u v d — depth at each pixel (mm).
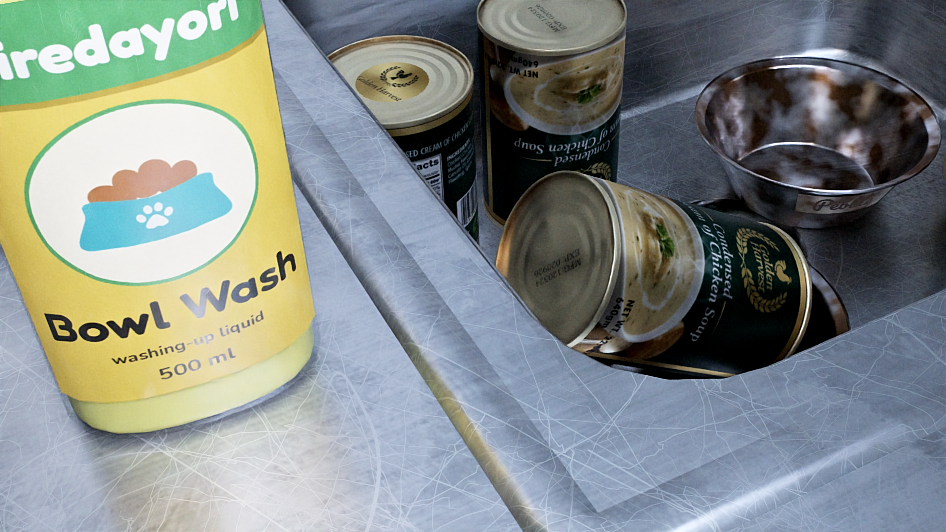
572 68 577
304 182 382
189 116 246
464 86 551
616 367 575
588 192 477
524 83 585
